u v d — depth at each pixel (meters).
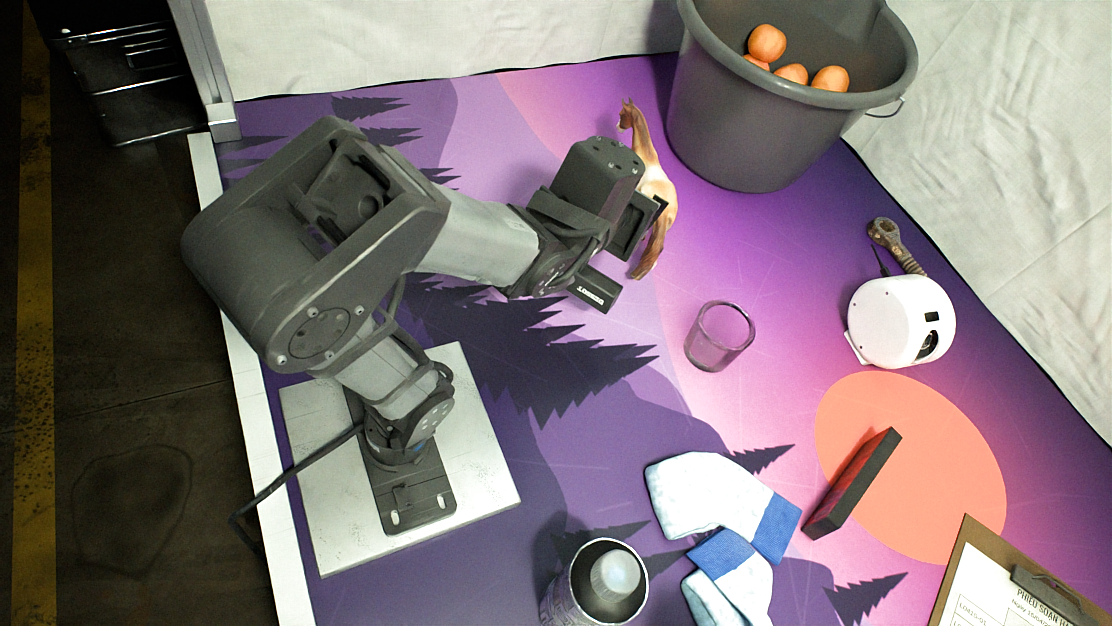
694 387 0.810
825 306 0.925
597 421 0.760
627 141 1.047
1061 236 0.865
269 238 0.335
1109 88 0.782
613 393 0.785
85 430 1.366
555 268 0.549
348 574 0.623
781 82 0.789
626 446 0.749
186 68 1.732
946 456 0.819
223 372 1.490
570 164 0.565
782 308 0.908
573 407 0.765
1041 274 0.899
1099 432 0.882
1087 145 0.815
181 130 1.857
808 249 0.983
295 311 0.316
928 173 1.021
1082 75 0.804
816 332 0.895
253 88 0.940
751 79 0.800
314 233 0.837
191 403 1.437
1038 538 0.778
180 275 1.609
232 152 0.888
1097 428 0.883
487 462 0.695
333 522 0.634
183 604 1.224
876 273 0.980
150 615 1.205
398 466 0.666
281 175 0.346
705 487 0.712
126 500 1.306
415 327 0.787
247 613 1.234
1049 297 0.898
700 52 0.866
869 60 0.964
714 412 0.795
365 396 0.496
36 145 1.750
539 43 1.073
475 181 0.939
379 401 0.507
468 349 0.783
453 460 0.690
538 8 1.016
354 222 0.375
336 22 0.901
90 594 1.206
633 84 1.135
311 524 0.630
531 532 0.675
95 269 1.577
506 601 0.634
